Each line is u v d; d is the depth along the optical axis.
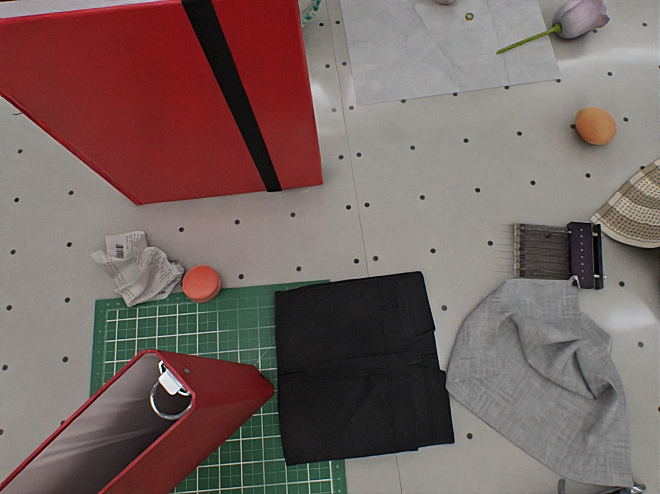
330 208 0.616
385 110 0.655
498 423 0.534
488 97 0.656
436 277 0.586
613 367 0.542
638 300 0.571
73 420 0.271
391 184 0.623
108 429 0.330
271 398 0.548
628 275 0.580
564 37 0.678
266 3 0.320
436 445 0.531
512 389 0.544
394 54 0.680
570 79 0.661
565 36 0.662
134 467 0.267
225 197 0.625
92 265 0.603
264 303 0.580
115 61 0.359
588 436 0.516
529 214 0.606
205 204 0.623
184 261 0.601
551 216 0.604
